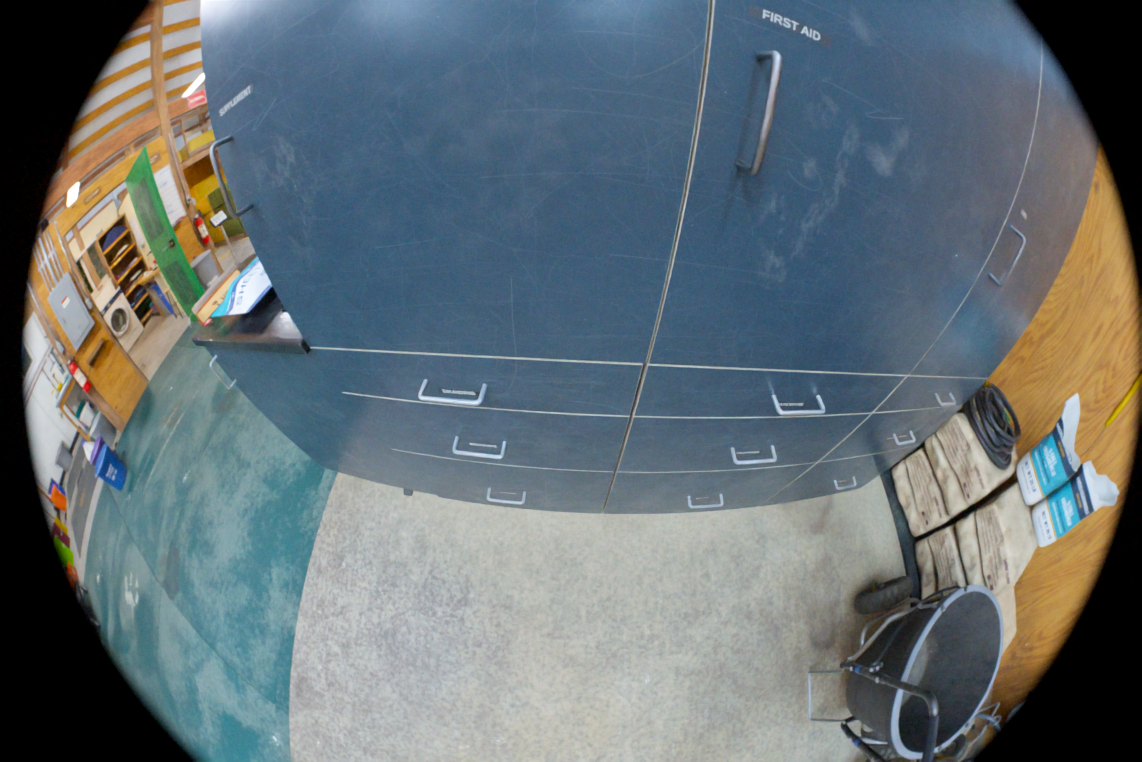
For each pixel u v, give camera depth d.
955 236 0.209
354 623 0.674
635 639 0.753
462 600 0.817
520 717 0.544
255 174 0.202
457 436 0.606
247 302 0.435
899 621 0.426
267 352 0.454
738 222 0.268
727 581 0.872
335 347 0.424
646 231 0.285
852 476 0.822
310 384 0.524
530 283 0.336
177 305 1.879
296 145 0.194
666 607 0.826
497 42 0.160
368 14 0.117
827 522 0.975
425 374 0.461
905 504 0.895
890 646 0.348
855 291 0.306
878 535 0.882
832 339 0.369
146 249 1.478
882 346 0.370
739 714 0.508
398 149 0.221
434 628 0.732
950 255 0.231
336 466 0.925
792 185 0.231
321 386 0.525
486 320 0.376
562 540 0.994
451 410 0.534
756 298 0.333
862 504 1.001
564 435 0.575
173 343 1.559
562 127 0.217
